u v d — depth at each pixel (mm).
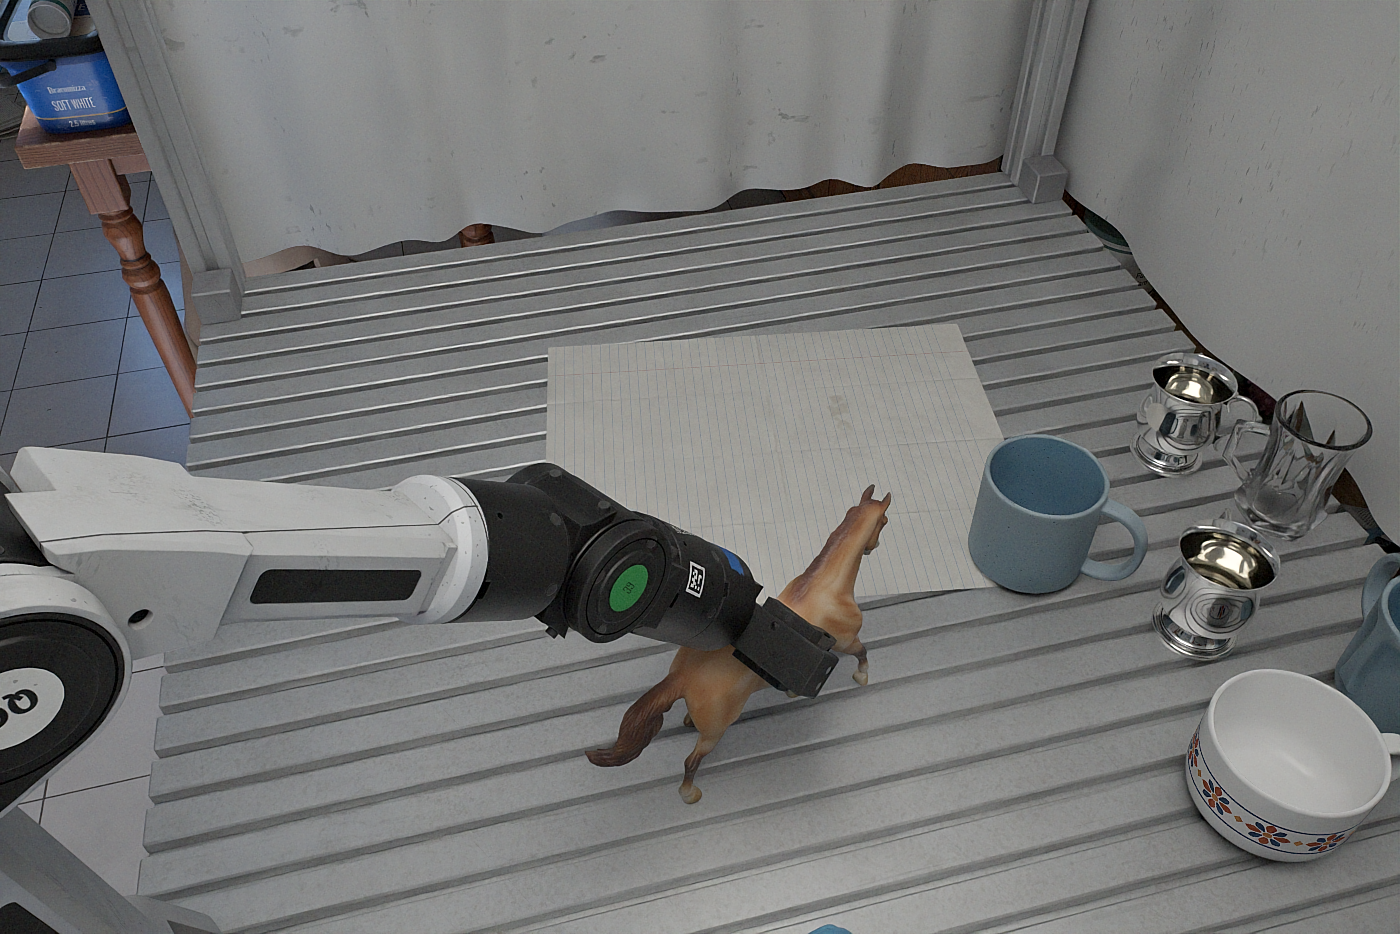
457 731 775
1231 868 712
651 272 1162
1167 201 1096
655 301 1126
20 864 351
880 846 710
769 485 939
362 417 1003
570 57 1112
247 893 691
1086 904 696
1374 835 728
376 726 775
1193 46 1035
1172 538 897
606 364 1054
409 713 782
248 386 1034
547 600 467
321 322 1104
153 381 2368
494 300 1135
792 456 964
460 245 2731
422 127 1115
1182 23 1051
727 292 1136
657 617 533
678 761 754
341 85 1074
